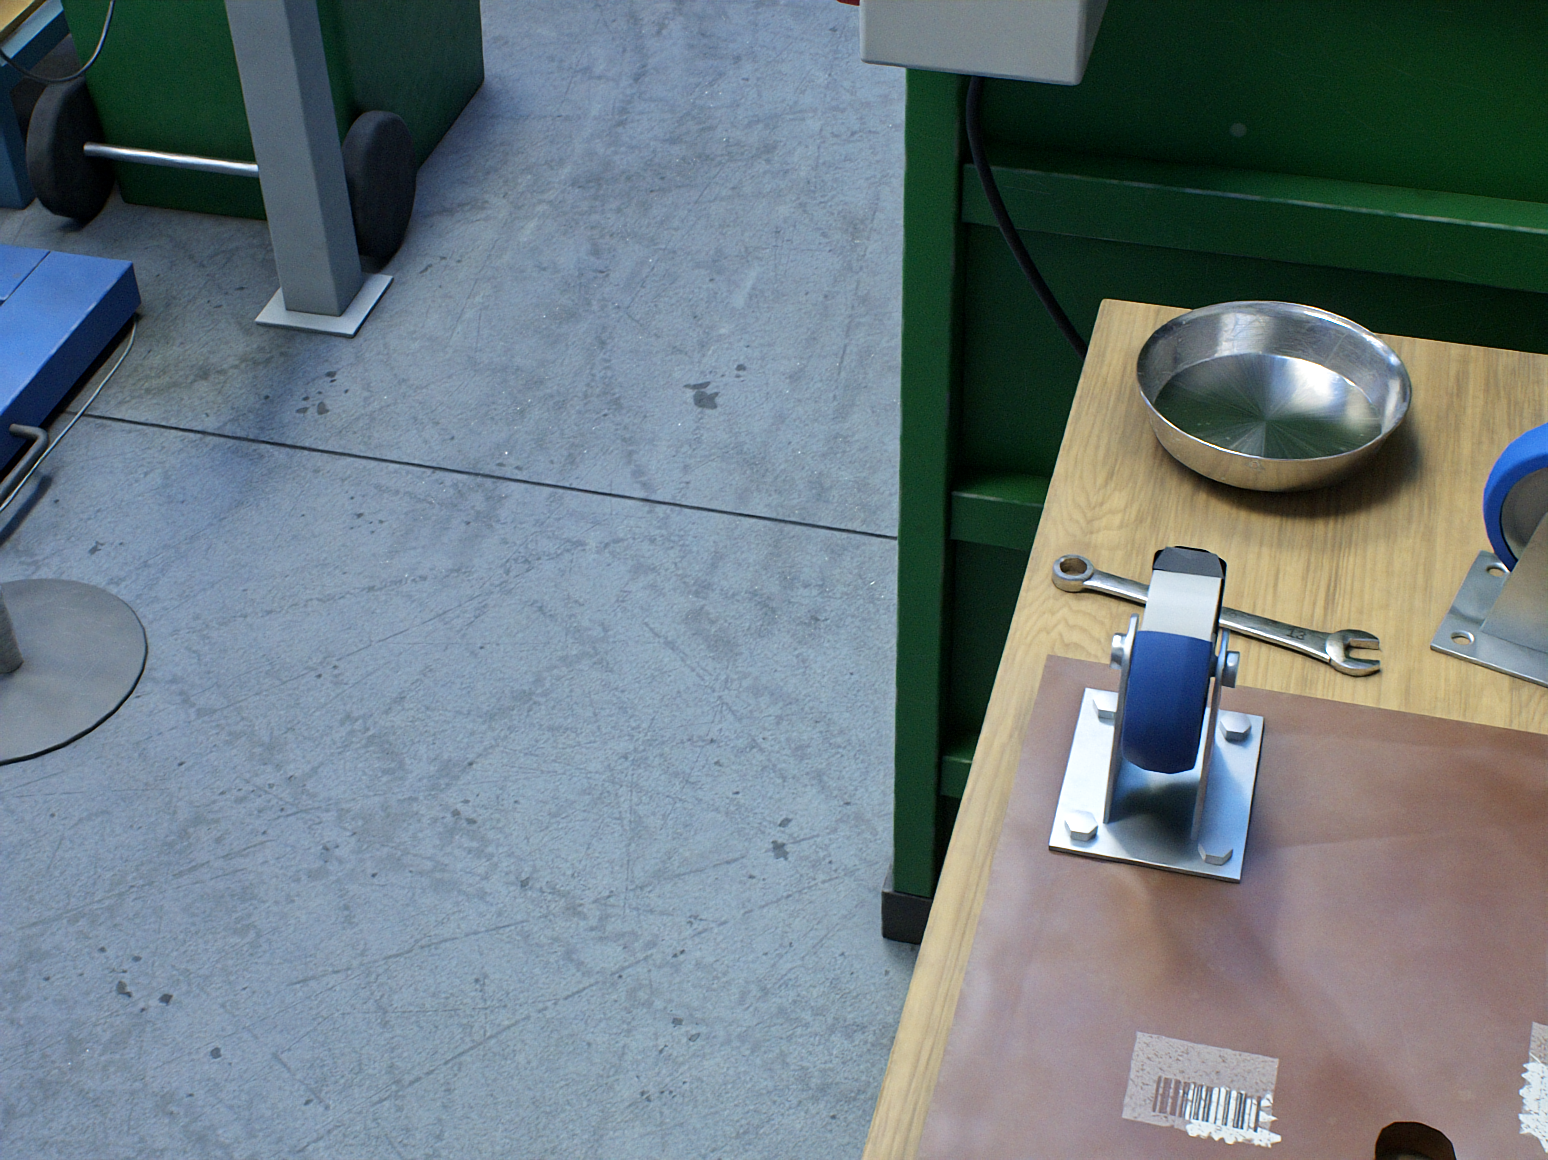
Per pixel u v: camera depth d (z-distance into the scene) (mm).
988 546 1875
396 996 2125
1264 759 1051
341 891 2226
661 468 2724
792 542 2613
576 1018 2100
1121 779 1039
